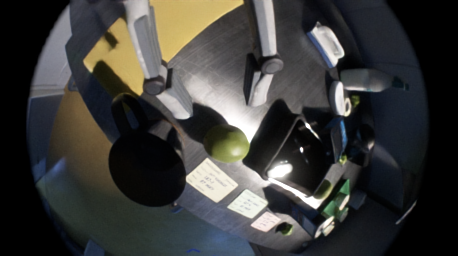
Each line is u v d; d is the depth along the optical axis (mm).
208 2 190
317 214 251
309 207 283
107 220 988
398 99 203
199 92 226
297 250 509
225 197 278
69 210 708
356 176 518
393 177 319
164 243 1264
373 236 276
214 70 225
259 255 847
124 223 1068
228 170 267
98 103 173
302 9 246
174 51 198
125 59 174
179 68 209
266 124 271
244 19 218
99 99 173
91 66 149
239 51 230
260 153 279
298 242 467
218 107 239
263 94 85
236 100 245
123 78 180
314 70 285
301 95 284
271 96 263
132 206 1076
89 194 884
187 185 249
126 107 192
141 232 1149
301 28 255
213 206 275
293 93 277
